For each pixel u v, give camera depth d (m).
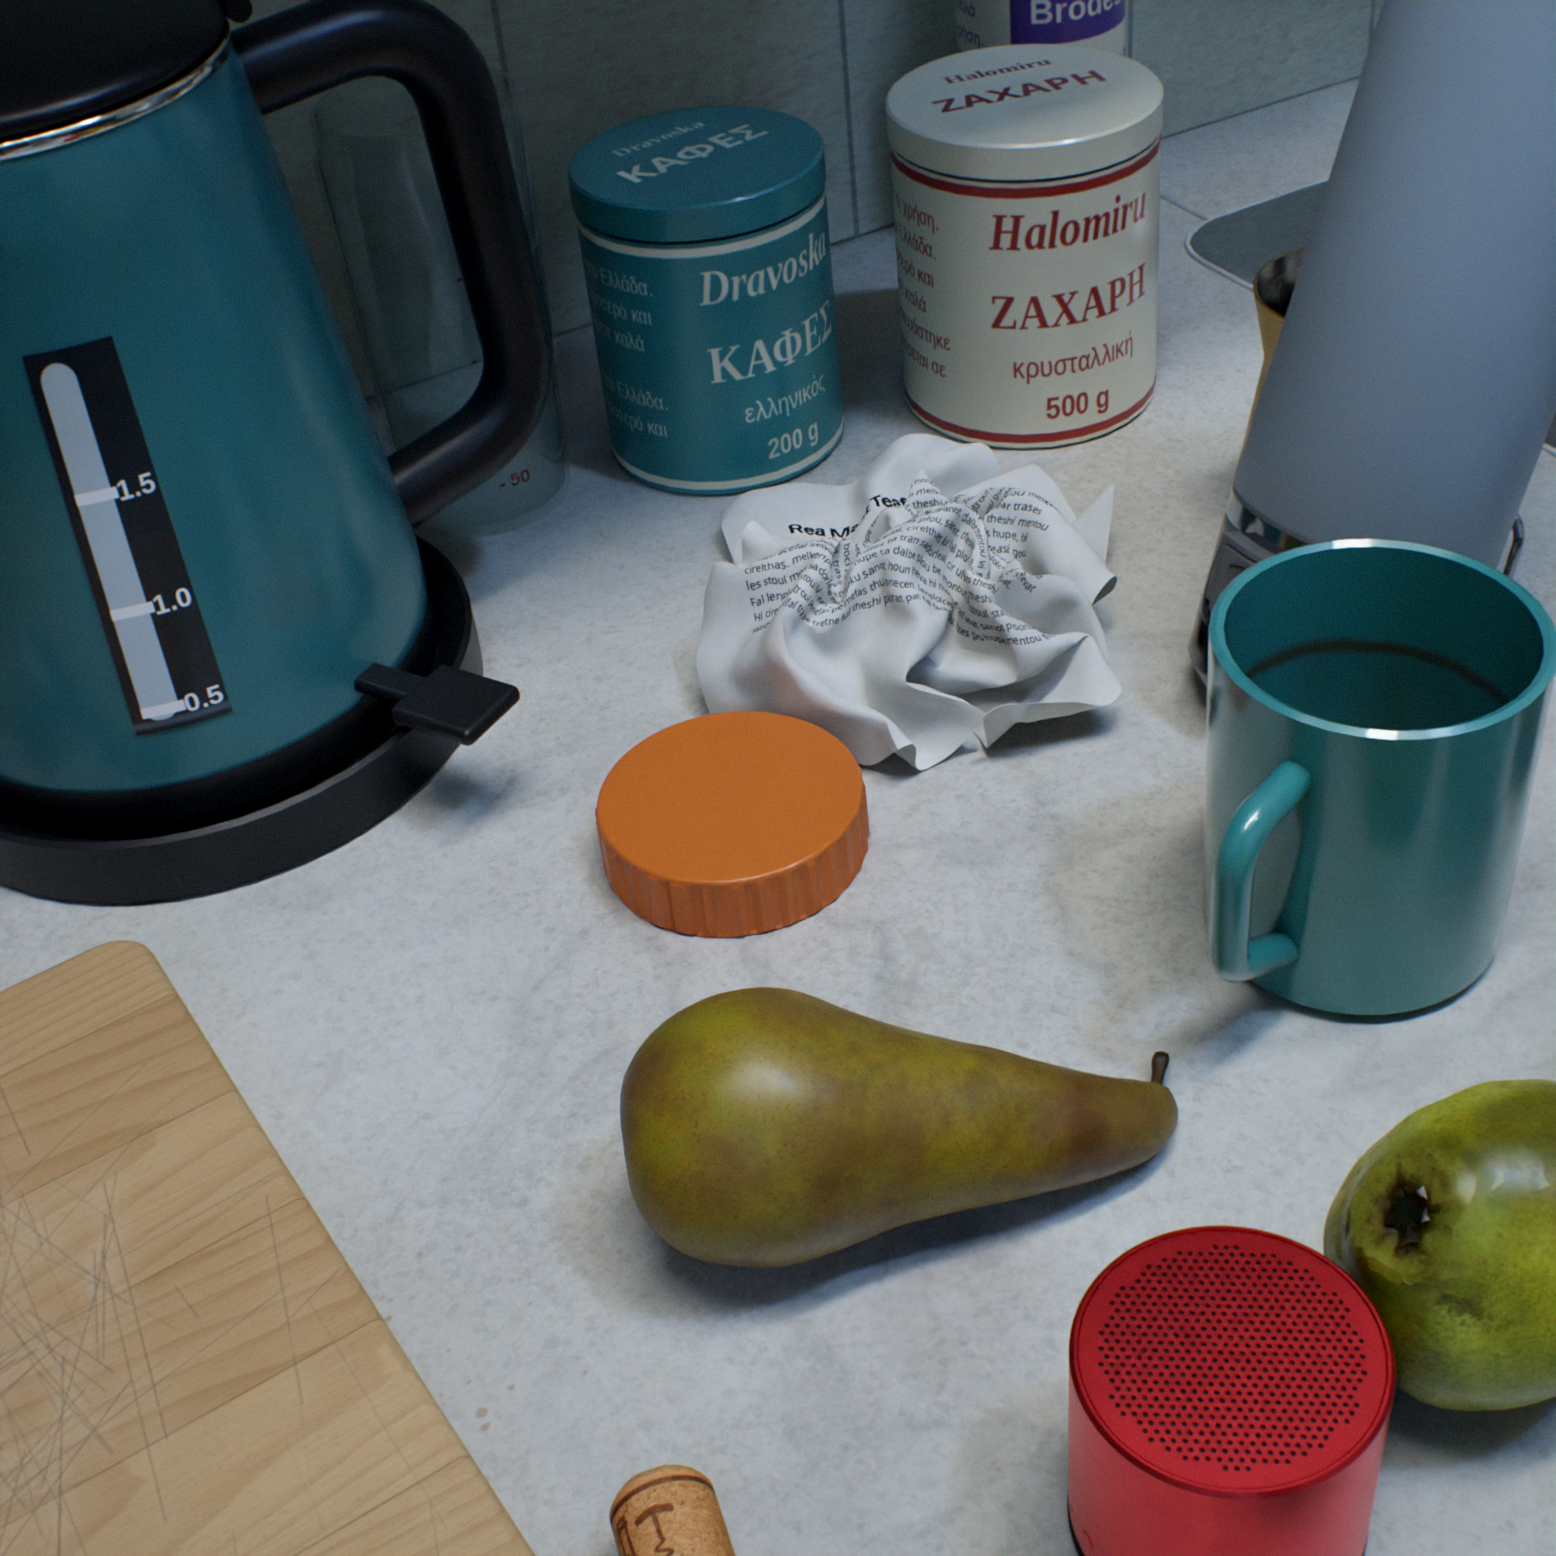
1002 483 0.689
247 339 0.534
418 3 0.565
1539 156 0.507
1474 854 0.479
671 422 0.716
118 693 0.555
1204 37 0.936
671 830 0.560
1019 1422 0.431
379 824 0.604
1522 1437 0.417
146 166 0.497
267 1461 0.411
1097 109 0.687
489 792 0.612
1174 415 0.753
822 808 0.562
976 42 0.801
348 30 0.552
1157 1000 0.523
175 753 0.568
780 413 0.718
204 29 0.511
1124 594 0.665
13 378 0.505
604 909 0.567
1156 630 0.648
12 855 0.581
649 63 0.801
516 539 0.722
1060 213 0.683
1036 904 0.555
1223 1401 0.367
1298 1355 0.373
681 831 0.559
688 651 0.660
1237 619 0.506
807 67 0.838
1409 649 0.526
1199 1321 0.381
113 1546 0.398
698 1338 0.454
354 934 0.567
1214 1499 0.353
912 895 0.562
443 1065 0.526
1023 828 0.580
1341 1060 0.502
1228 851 0.455
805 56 0.835
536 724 0.636
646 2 0.786
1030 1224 0.471
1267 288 0.655
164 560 0.539
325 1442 0.414
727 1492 0.423
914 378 0.754
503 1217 0.485
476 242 0.608
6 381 0.506
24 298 0.495
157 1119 0.488
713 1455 0.431
